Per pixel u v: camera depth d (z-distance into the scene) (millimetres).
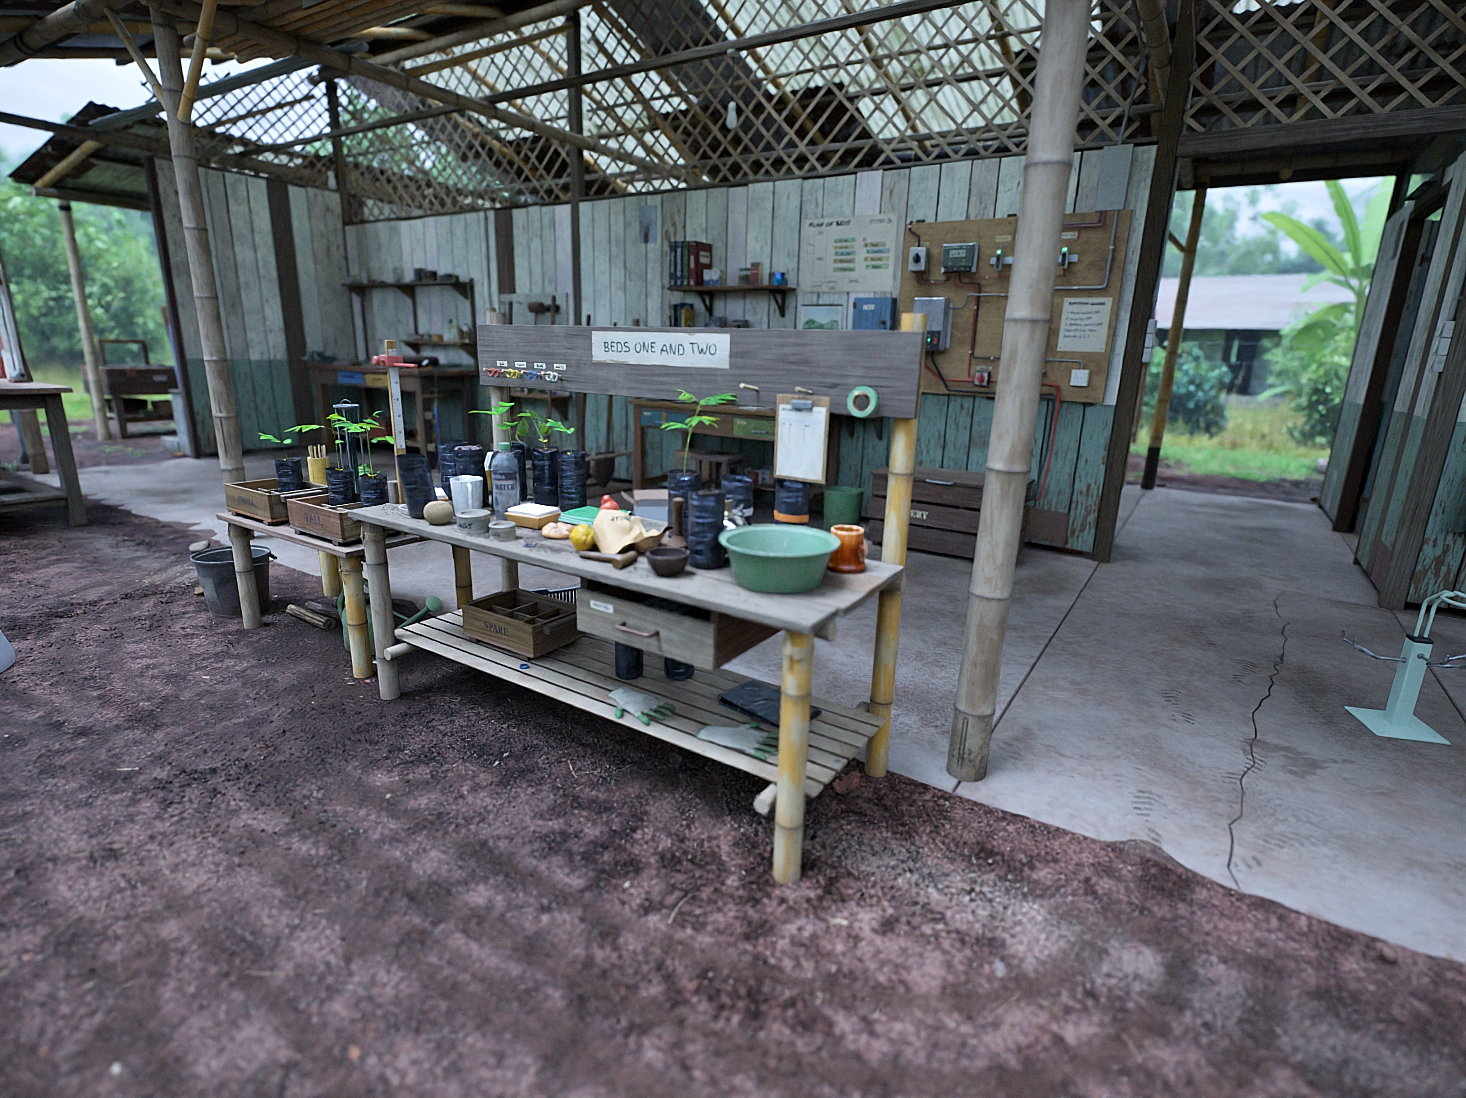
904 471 1806
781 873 1609
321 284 7332
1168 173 3704
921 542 4275
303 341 7278
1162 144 3693
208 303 3801
